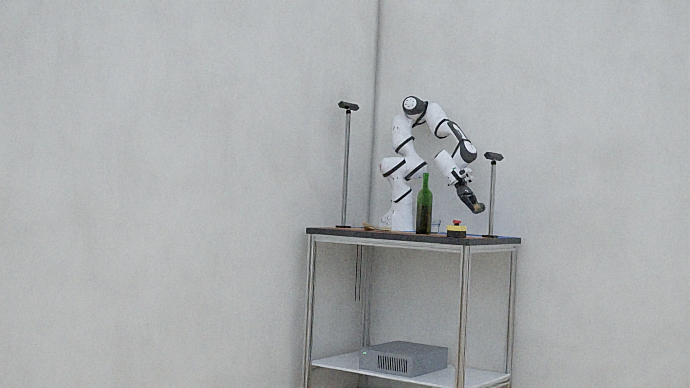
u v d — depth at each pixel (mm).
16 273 3266
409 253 4954
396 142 4718
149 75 3749
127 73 3654
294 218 4566
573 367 4382
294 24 4514
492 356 4638
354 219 4999
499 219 4641
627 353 4229
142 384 3775
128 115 3665
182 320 3951
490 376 4392
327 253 4805
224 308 4167
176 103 3879
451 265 4797
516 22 4622
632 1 4272
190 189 3964
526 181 4560
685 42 4121
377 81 5118
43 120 3338
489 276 4663
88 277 3529
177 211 3905
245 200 4260
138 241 3731
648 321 4177
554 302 4450
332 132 4805
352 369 4406
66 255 3441
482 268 4689
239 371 4266
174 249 3898
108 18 3566
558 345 4430
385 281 5040
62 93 3402
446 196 4829
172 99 3859
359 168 5022
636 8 4259
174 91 3867
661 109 4175
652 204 4184
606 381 4283
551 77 4499
